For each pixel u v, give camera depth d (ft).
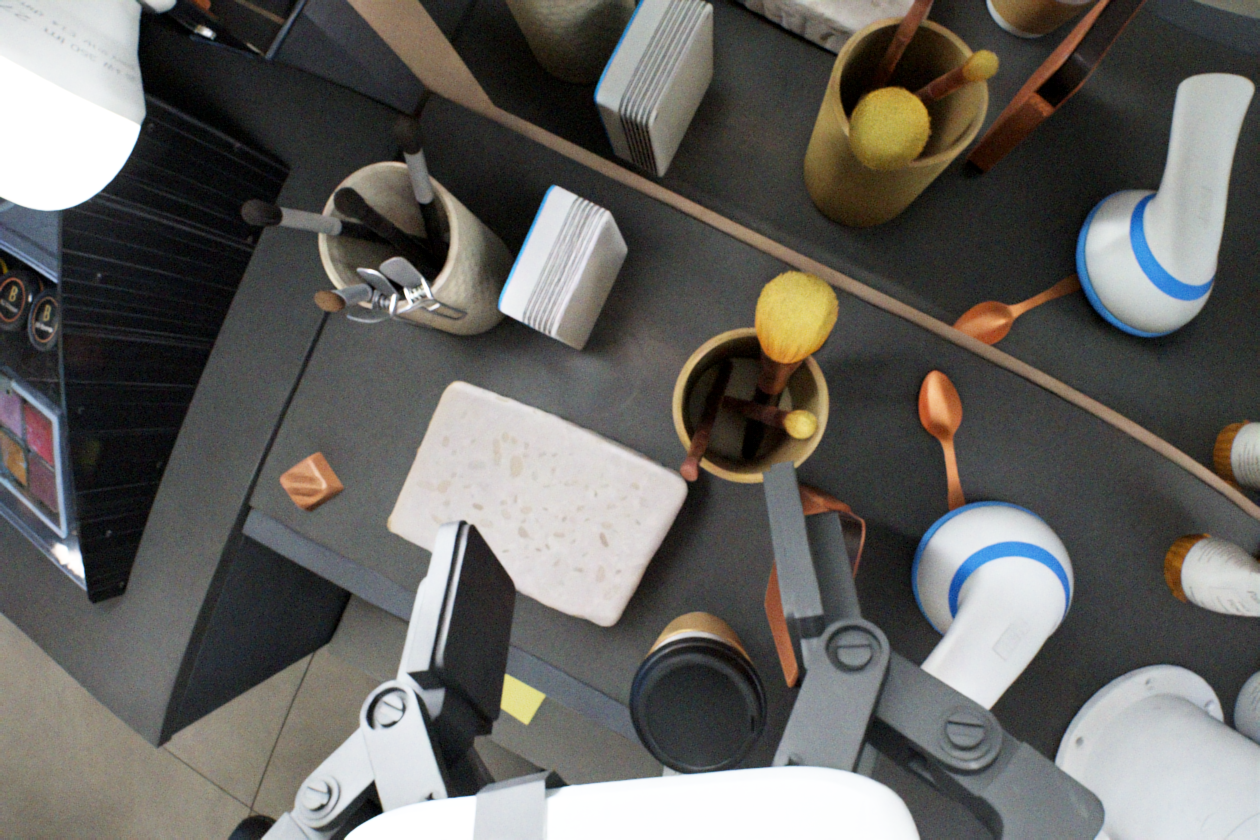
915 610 1.470
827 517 0.527
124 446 1.425
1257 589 1.083
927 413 1.438
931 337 1.436
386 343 1.534
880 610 1.476
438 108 1.496
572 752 2.437
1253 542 1.395
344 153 1.519
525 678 1.561
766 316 0.943
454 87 1.407
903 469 1.455
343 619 2.481
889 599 1.473
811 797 0.372
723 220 1.404
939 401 1.436
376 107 1.507
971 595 1.235
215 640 1.741
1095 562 1.432
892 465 1.457
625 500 1.334
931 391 1.430
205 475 1.589
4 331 1.218
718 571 1.500
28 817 5.096
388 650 2.473
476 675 0.551
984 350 1.402
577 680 1.554
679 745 1.176
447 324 1.350
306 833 0.484
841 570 0.496
